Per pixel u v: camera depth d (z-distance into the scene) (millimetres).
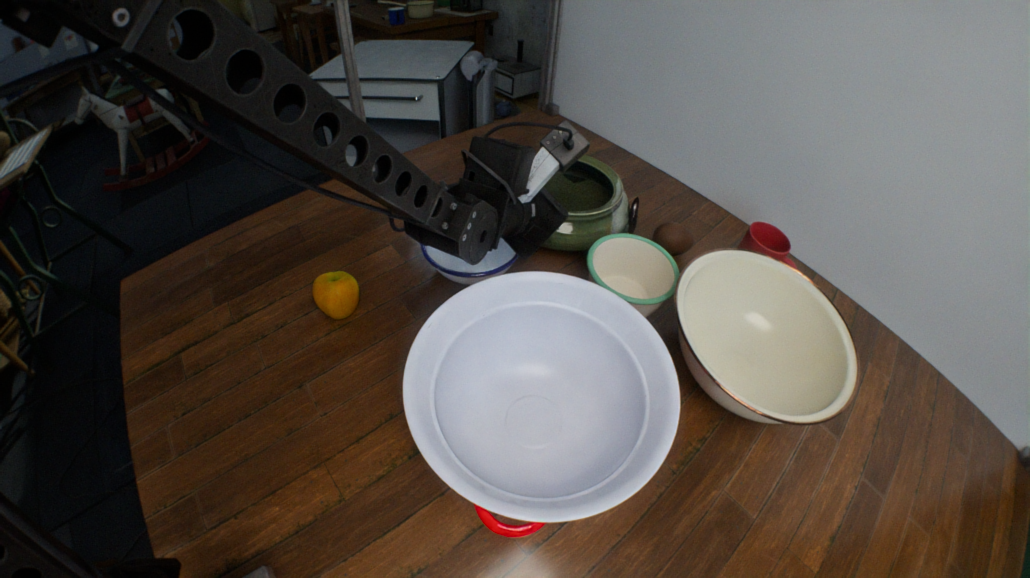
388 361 503
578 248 616
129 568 151
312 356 497
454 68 1087
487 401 470
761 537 356
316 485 382
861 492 379
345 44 584
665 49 718
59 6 53
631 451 352
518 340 496
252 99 131
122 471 928
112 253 1640
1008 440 388
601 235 615
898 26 373
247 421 421
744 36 581
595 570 341
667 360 384
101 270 1548
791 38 518
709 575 332
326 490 379
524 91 1767
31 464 813
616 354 448
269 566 312
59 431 946
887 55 408
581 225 605
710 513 380
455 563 341
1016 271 344
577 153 423
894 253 527
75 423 990
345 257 629
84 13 61
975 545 283
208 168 2233
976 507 324
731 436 447
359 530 354
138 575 156
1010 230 339
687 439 445
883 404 469
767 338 536
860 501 370
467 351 459
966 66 315
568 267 641
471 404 457
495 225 398
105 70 2995
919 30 350
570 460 422
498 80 1756
